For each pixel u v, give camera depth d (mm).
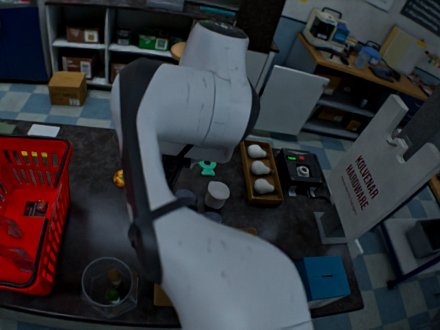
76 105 2253
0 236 657
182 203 217
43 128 963
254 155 1113
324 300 678
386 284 1877
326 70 2544
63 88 2087
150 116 267
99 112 2282
